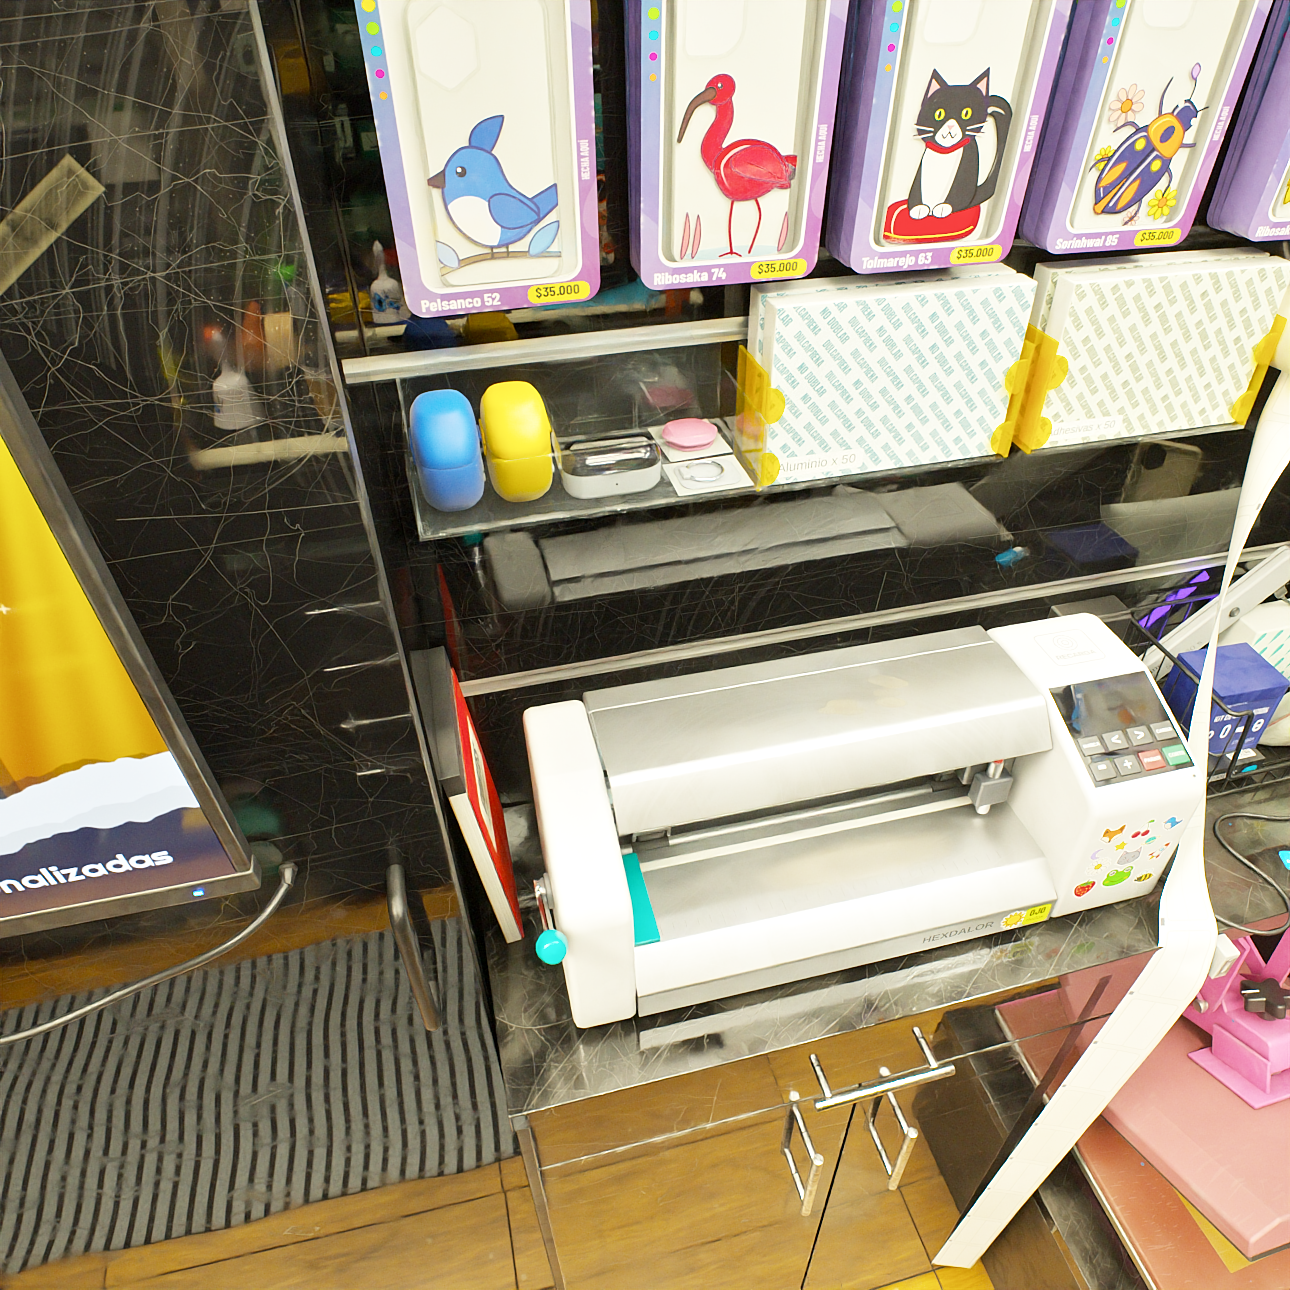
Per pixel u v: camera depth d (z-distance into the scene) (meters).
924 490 0.790
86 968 0.595
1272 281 0.680
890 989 0.742
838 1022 0.721
